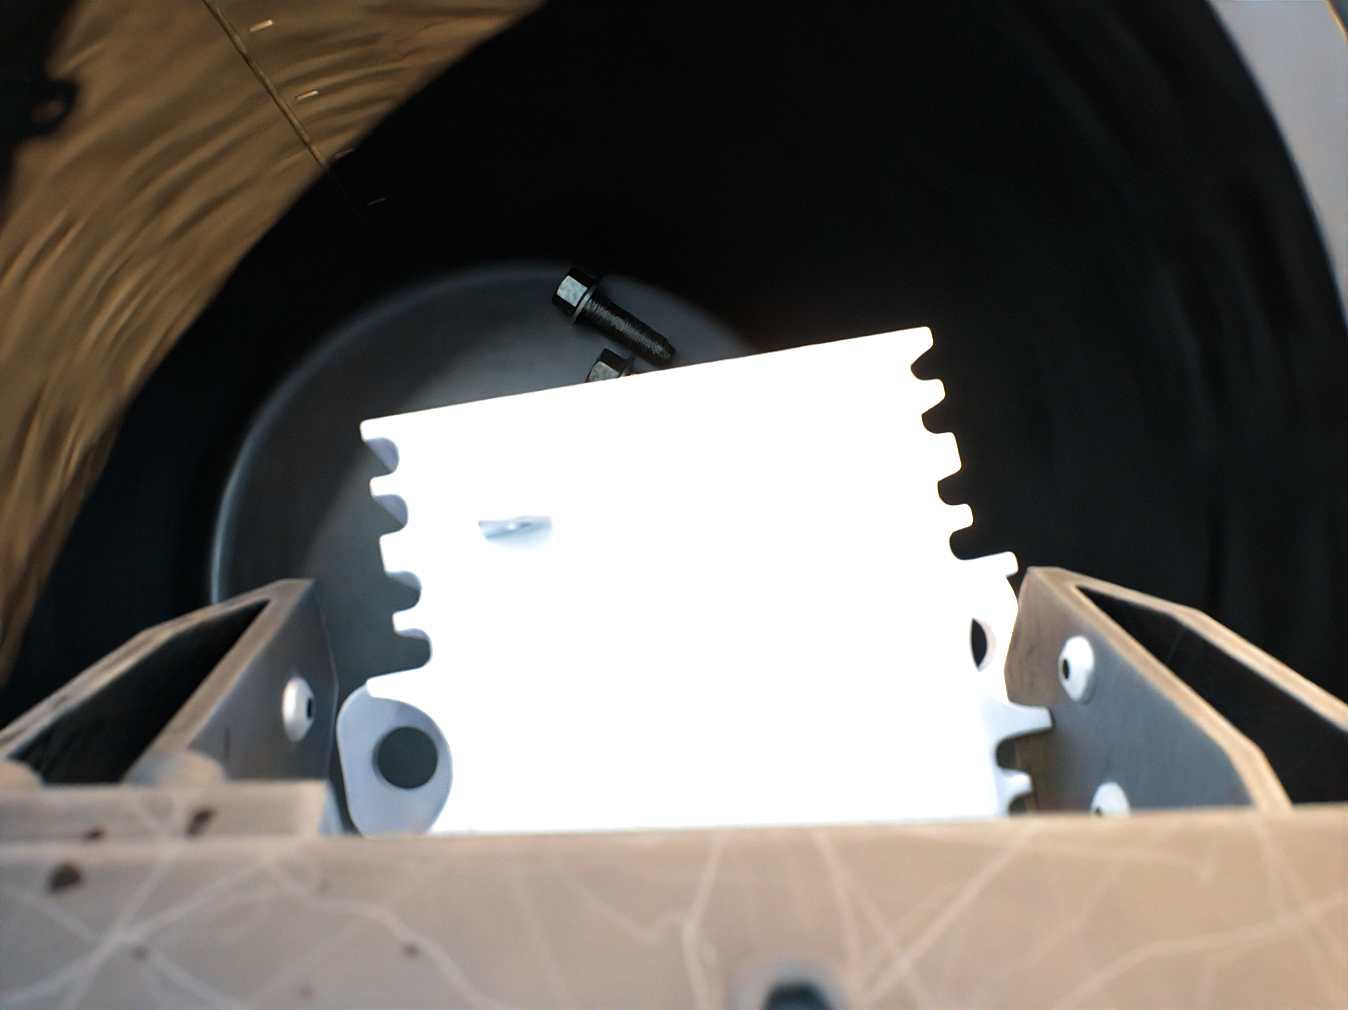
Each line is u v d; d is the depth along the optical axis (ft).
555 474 0.349
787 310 1.262
